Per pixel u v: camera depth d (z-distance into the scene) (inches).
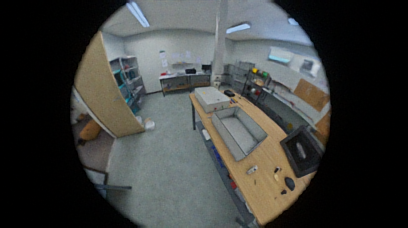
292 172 7.85
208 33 82.90
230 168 13.79
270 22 20.19
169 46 80.04
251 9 16.78
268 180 9.25
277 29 22.92
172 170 35.25
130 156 35.16
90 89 14.31
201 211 17.24
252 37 62.57
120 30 24.22
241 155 13.01
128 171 26.45
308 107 30.42
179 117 73.23
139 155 38.03
